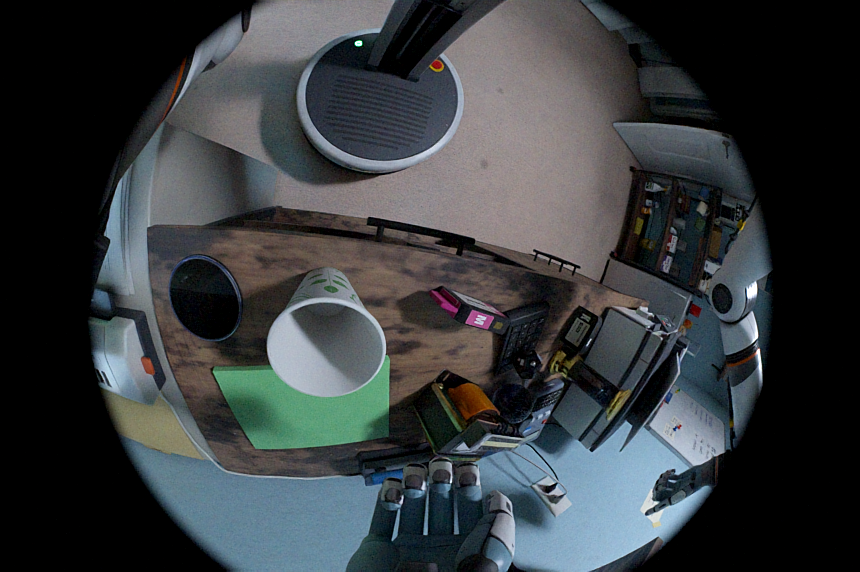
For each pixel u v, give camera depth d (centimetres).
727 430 49.7
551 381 50.0
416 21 31.8
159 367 17.2
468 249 80.7
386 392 30.8
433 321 30.3
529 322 34.8
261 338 22.3
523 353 37.0
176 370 18.2
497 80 82.5
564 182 121.6
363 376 16.8
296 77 55.2
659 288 125.5
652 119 137.4
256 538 18.4
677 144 84.9
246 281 19.6
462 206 104.5
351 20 48.7
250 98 51.4
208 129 48.7
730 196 76.1
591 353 52.3
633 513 29.7
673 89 79.1
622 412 40.9
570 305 41.8
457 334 32.8
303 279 20.8
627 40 82.2
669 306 117.0
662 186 144.8
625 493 37.3
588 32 76.1
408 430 37.9
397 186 90.3
